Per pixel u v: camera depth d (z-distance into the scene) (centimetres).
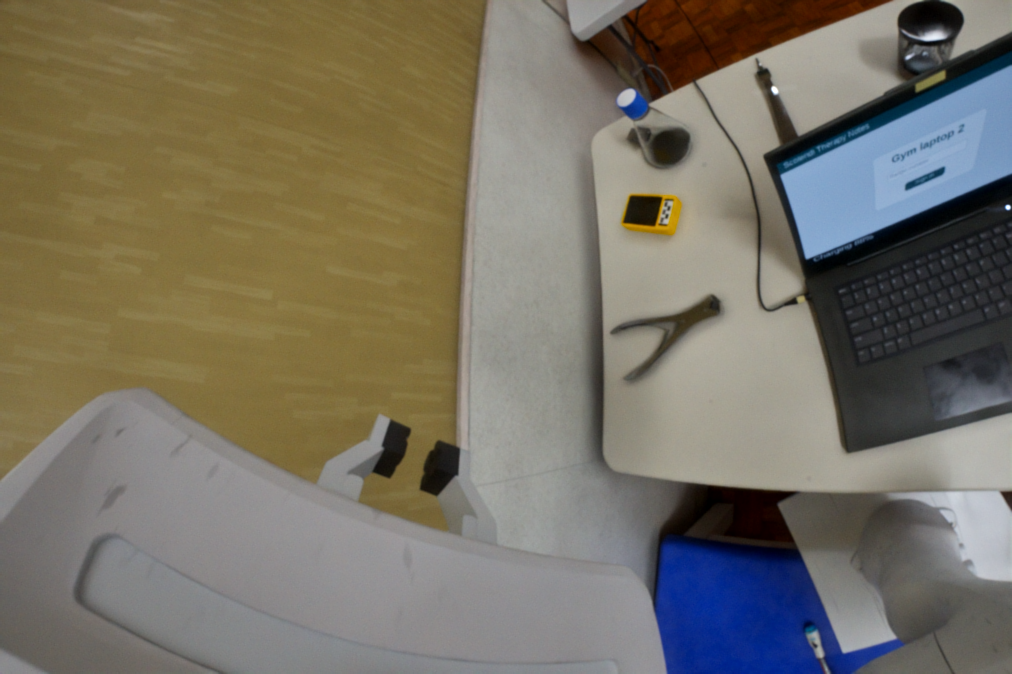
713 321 47.4
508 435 48.5
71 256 16.0
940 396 19.9
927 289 22.4
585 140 81.7
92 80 15.7
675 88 130.8
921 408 21.6
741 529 87.6
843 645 25.8
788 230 39.2
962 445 17.3
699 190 51.3
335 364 34.9
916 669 7.9
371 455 10.5
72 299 16.0
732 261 46.0
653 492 75.3
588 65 98.5
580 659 6.8
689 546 64.5
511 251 55.4
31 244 12.9
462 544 8.8
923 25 15.2
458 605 7.0
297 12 34.1
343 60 39.5
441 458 12.4
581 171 76.4
